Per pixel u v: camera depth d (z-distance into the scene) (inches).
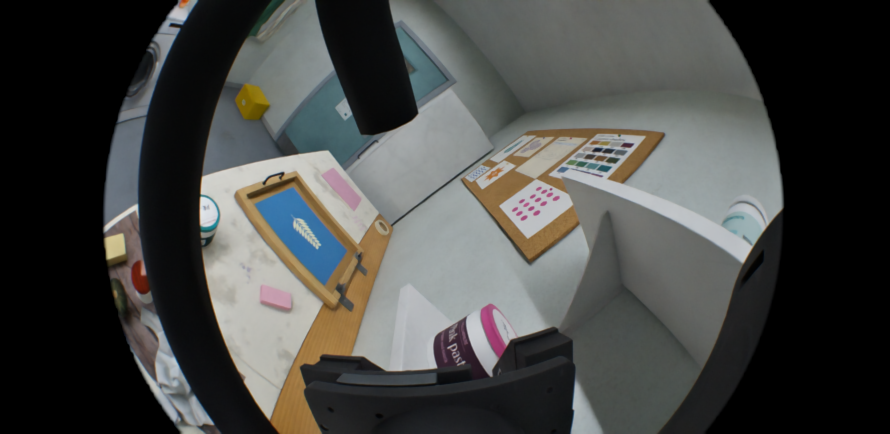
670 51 11.44
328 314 23.26
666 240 4.47
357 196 52.76
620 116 24.85
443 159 61.05
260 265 17.94
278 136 77.07
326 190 41.18
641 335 6.47
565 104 53.09
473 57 74.03
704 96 9.08
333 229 35.66
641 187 13.48
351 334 24.29
